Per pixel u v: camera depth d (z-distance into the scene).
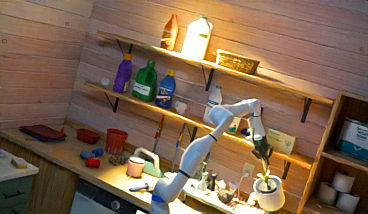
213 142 1.911
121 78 2.951
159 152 3.100
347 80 2.523
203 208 2.498
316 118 2.607
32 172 2.528
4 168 2.429
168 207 1.921
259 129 2.194
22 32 2.806
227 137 2.588
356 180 2.505
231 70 2.567
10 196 2.389
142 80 2.949
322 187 2.442
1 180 2.325
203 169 2.632
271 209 2.264
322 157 2.353
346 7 2.516
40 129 3.015
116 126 3.261
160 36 3.074
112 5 3.252
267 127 2.743
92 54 3.346
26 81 2.974
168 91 2.872
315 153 2.614
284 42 2.682
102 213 2.594
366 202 2.496
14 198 2.485
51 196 2.717
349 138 2.310
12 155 2.655
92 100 3.357
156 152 3.111
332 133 2.439
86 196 2.585
